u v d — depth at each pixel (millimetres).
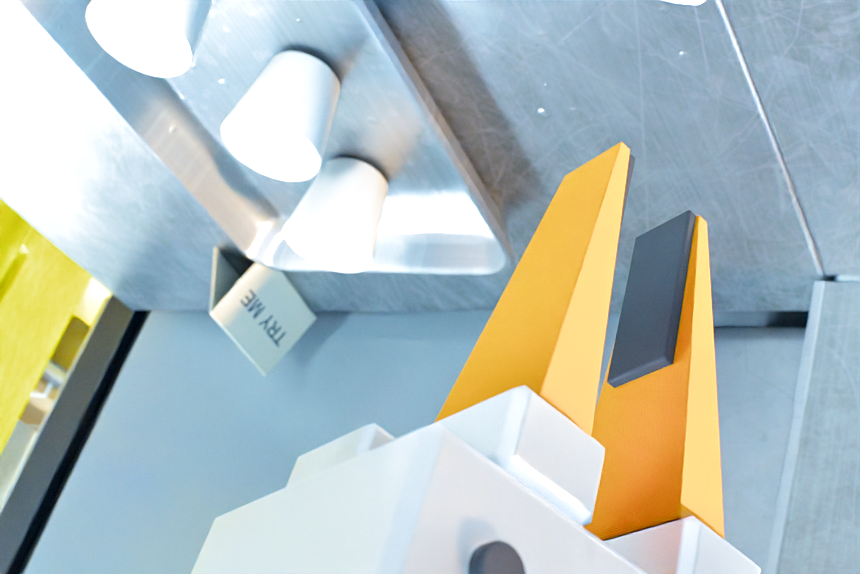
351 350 823
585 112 542
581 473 124
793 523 528
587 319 143
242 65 593
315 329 856
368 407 782
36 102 697
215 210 690
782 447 606
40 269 1799
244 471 804
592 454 126
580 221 160
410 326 808
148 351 942
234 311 775
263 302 793
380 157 629
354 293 789
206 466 826
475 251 655
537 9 491
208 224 768
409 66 534
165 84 629
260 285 784
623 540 142
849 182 524
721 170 547
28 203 830
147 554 802
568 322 140
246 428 829
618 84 517
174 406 883
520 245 666
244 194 704
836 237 563
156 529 812
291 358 850
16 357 1893
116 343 971
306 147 582
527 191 615
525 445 119
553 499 120
